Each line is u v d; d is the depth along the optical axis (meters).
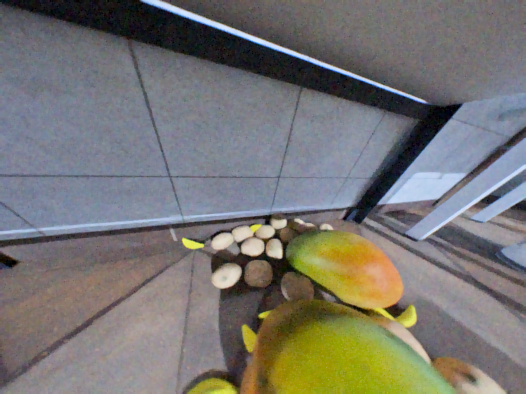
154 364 0.129
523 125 0.432
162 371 0.125
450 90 0.199
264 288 0.207
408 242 0.355
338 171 0.309
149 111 0.155
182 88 0.151
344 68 0.168
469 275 0.263
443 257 0.308
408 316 0.173
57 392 0.111
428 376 0.081
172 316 0.165
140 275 0.212
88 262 0.227
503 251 0.320
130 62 0.130
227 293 0.196
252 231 0.309
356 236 0.196
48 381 0.115
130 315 0.163
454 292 0.226
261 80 0.167
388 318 0.160
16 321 0.150
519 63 0.139
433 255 0.312
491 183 0.260
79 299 0.175
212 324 0.161
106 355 0.132
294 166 0.264
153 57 0.132
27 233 0.196
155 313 0.167
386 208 0.511
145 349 0.137
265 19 0.113
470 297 0.219
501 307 0.207
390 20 0.106
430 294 0.219
